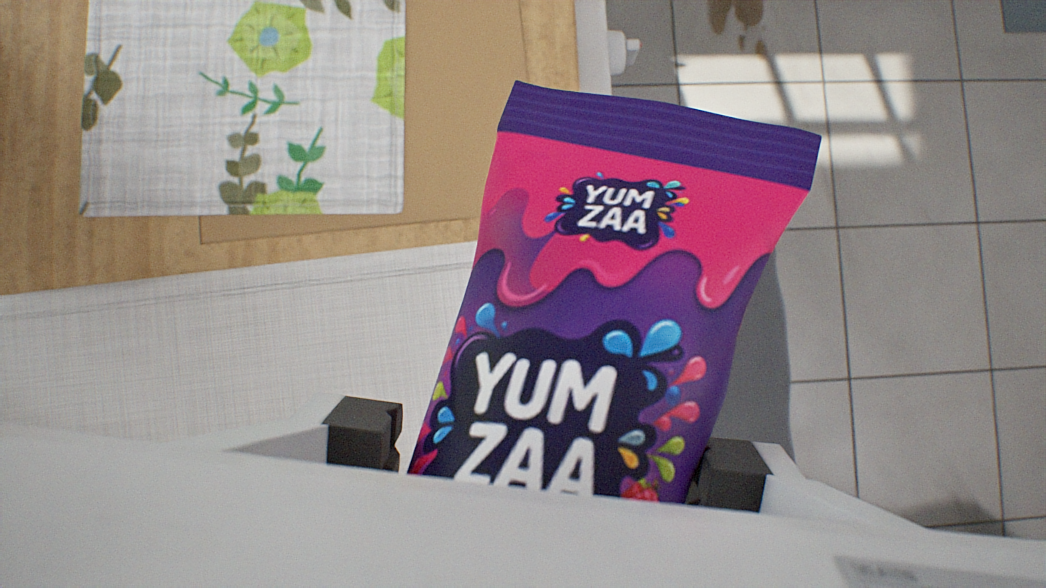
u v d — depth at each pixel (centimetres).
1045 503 149.9
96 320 42.7
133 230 43.2
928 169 154.4
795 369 149.6
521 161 13.8
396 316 43.6
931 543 7.4
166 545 6.0
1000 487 149.8
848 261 151.9
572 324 11.5
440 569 6.1
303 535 6.4
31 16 44.0
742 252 12.2
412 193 44.2
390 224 44.0
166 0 44.3
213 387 42.7
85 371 42.4
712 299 11.8
